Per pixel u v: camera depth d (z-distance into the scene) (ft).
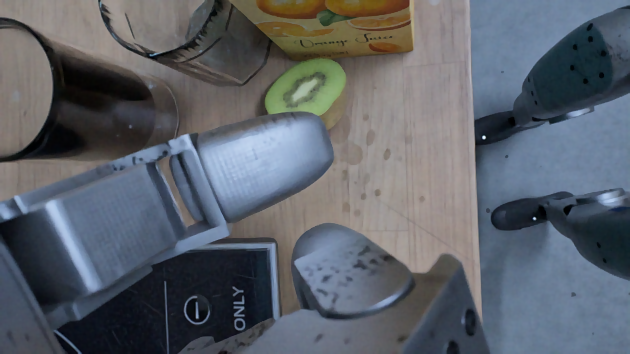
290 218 1.053
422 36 0.983
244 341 0.378
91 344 0.960
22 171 1.243
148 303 0.928
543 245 3.644
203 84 1.112
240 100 1.088
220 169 0.324
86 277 0.260
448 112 0.968
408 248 0.986
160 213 0.309
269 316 0.863
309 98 0.914
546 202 3.579
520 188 3.690
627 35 1.477
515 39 3.712
